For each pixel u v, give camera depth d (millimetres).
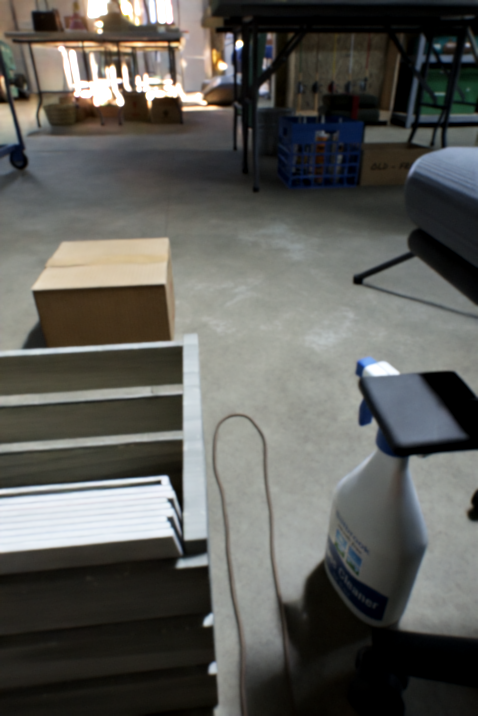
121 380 568
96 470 643
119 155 3041
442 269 299
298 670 458
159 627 349
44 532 252
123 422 603
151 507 265
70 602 314
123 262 929
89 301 848
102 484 280
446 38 3956
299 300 1171
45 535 249
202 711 429
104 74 8872
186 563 309
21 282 1276
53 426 594
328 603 514
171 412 603
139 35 4001
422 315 1098
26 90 7600
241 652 469
